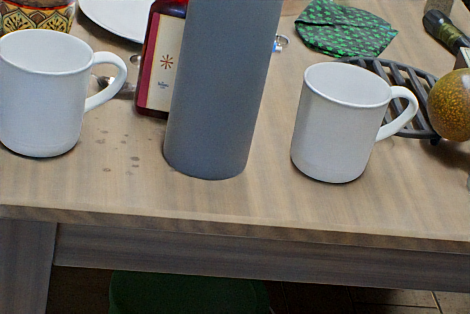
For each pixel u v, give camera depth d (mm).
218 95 921
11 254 978
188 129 947
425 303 2115
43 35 959
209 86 917
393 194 1013
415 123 1152
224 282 1662
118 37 1195
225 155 959
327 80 1024
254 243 1028
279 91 1155
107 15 1221
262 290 1657
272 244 1031
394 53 1305
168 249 1019
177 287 1629
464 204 1022
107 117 1035
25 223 959
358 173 1008
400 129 1015
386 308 2075
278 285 2073
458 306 2125
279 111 1115
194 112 936
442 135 1068
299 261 1048
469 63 1236
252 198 959
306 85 970
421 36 1370
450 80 1039
